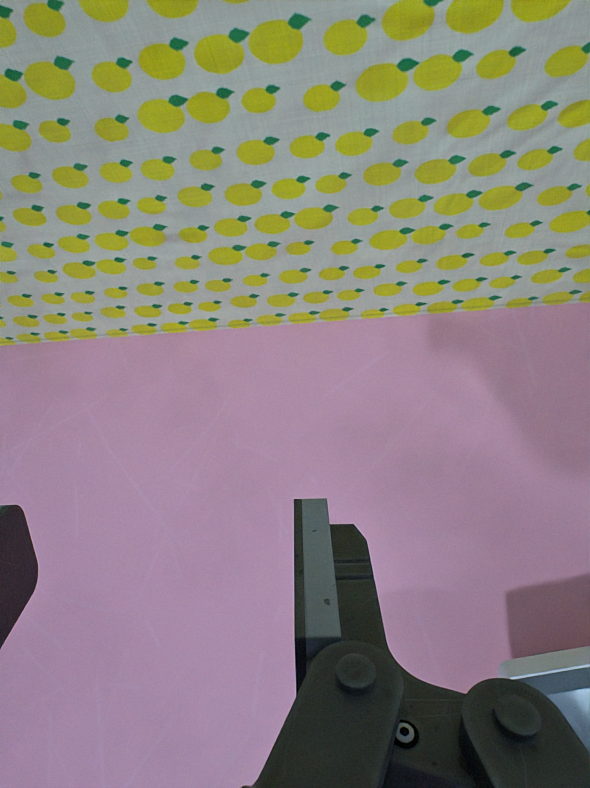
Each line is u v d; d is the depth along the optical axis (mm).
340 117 418
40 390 722
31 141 447
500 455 574
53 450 680
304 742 62
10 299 660
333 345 666
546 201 489
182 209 512
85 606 591
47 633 587
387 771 66
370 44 366
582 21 348
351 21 353
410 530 560
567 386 591
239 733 513
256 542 585
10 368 746
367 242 546
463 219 512
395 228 526
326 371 653
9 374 743
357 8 346
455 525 554
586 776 58
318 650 78
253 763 501
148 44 371
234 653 543
